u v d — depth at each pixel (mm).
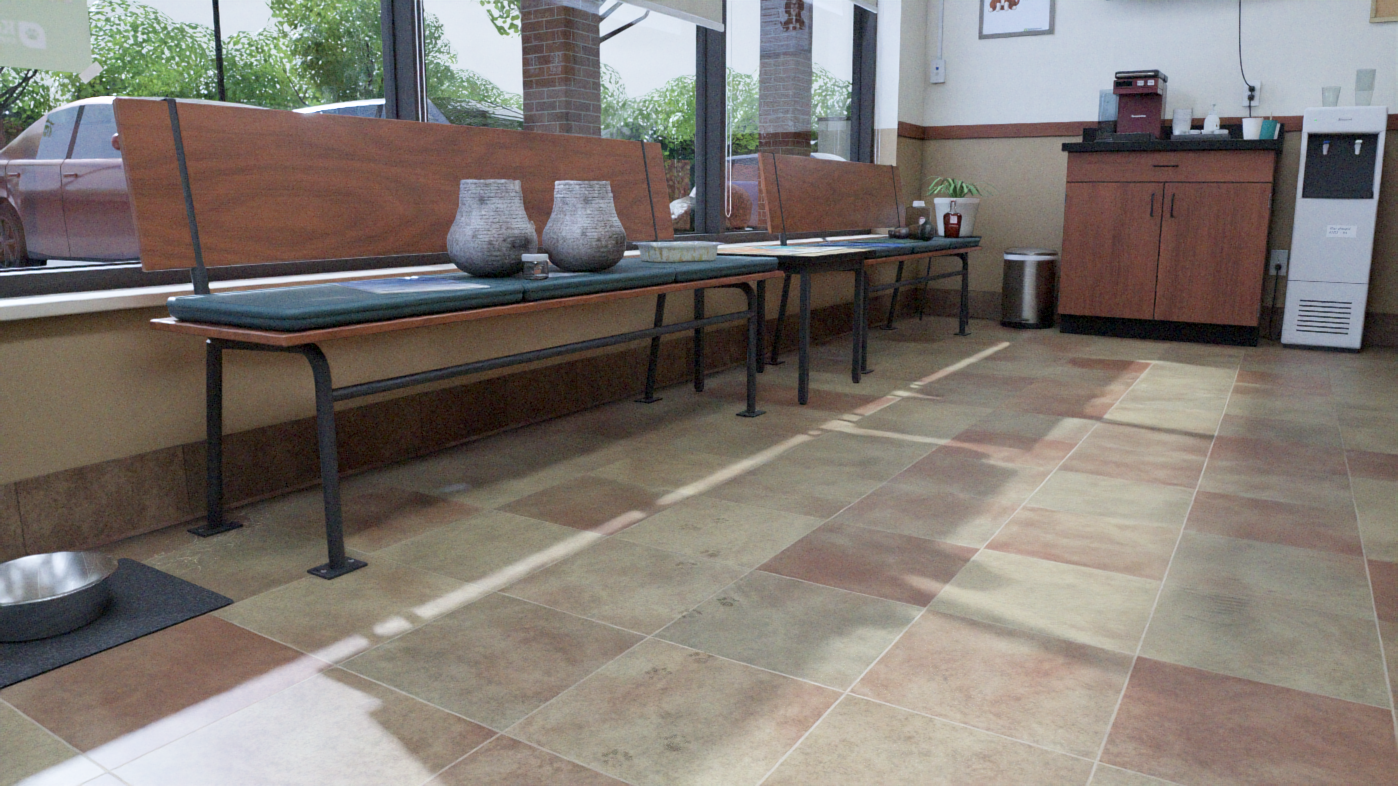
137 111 1611
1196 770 1030
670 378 3307
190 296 1643
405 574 1594
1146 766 1040
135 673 1242
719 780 1023
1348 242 3947
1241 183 4031
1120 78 4309
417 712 1158
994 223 5086
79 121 7108
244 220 1769
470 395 2505
